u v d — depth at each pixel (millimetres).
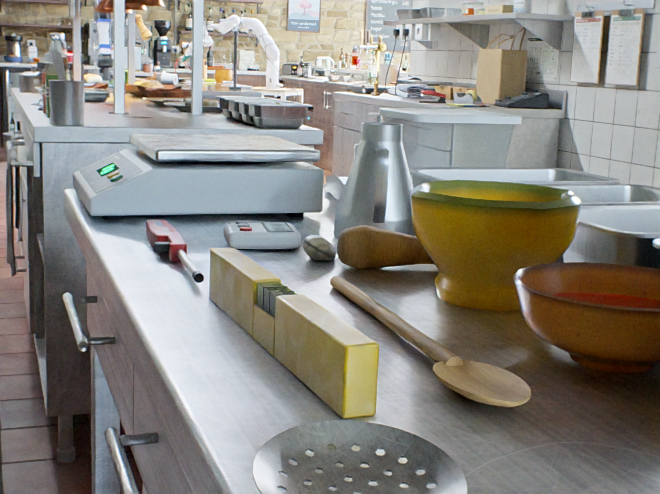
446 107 4426
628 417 595
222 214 1298
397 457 488
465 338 753
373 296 877
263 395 608
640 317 631
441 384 643
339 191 1422
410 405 601
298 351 638
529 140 4569
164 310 801
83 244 1176
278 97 11422
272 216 1298
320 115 9994
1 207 6793
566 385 650
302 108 2641
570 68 4546
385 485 468
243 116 2757
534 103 4577
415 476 475
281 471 466
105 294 959
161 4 3391
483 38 5253
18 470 2571
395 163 1127
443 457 480
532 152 4587
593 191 1230
